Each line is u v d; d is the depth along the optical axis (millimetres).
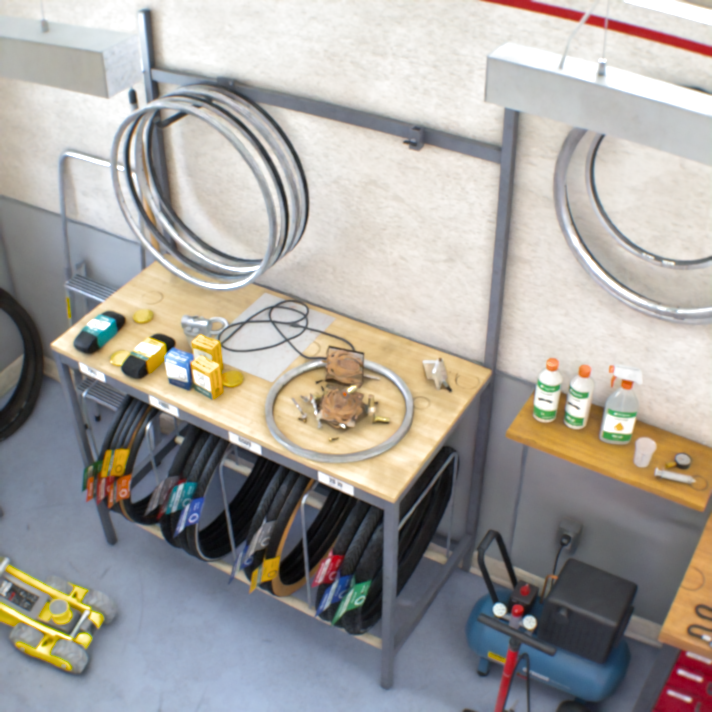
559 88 1374
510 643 2645
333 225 2946
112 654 3243
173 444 3798
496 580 3489
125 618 3369
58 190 3589
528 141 2416
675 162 2220
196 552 3106
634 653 3220
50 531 3682
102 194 3456
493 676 3178
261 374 2882
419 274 2877
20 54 1424
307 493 2833
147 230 3434
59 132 3387
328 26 2525
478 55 2343
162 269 3313
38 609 3233
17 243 3958
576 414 2676
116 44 1347
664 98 1304
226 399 2799
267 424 2714
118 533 3684
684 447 2647
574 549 3138
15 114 3468
